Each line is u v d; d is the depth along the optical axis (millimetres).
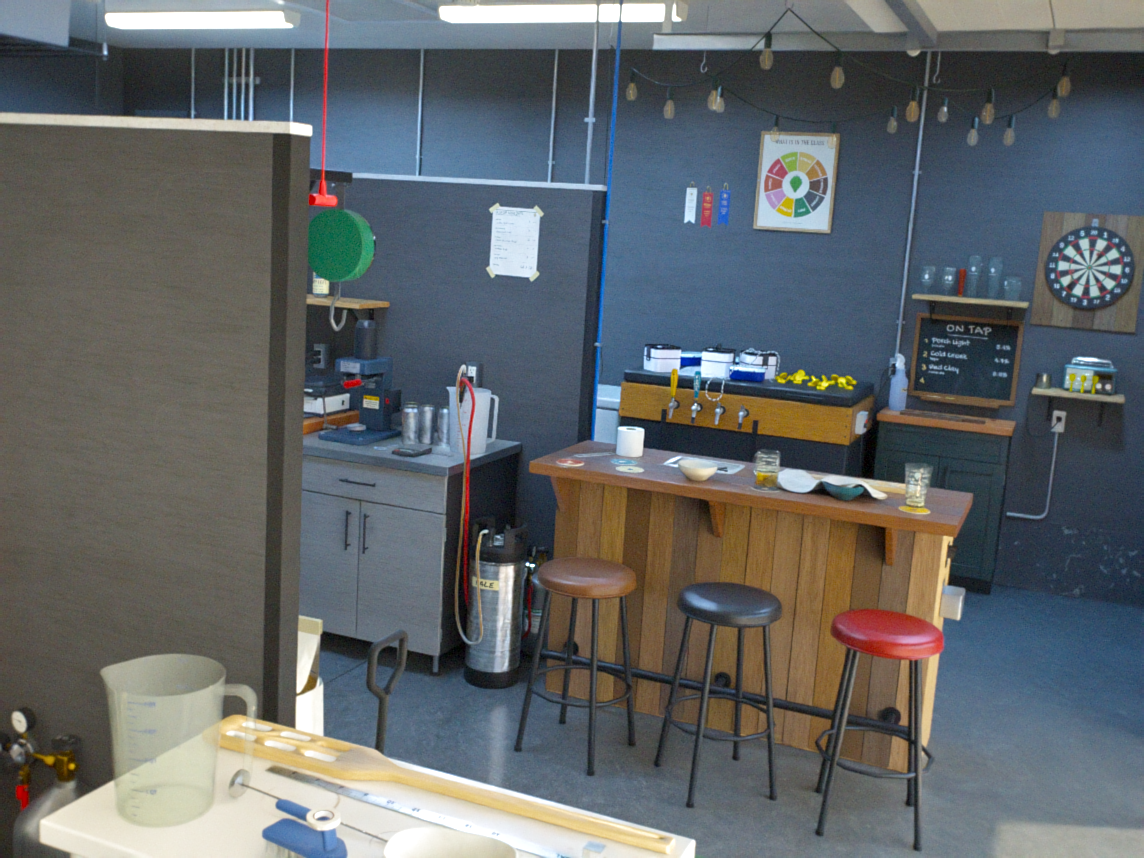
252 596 2393
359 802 1923
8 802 2755
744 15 5607
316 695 3123
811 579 4149
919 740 3575
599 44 6809
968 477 6200
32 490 2597
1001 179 6216
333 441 4841
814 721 4211
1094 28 3918
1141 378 6074
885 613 3752
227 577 2412
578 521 4476
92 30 7568
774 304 6773
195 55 8133
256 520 2365
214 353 2353
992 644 5507
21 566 2640
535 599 4934
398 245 5213
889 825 3742
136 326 2423
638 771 4004
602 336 7214
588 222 4848
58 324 2506
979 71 6191
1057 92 4380
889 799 3916
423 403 5265
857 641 3553
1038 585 6397
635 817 3692
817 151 6564
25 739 2522
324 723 4222
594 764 4035
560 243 4909
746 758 4154
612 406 6574
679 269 6969
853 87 6451
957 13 3785
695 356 6695
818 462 6029
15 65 7571
